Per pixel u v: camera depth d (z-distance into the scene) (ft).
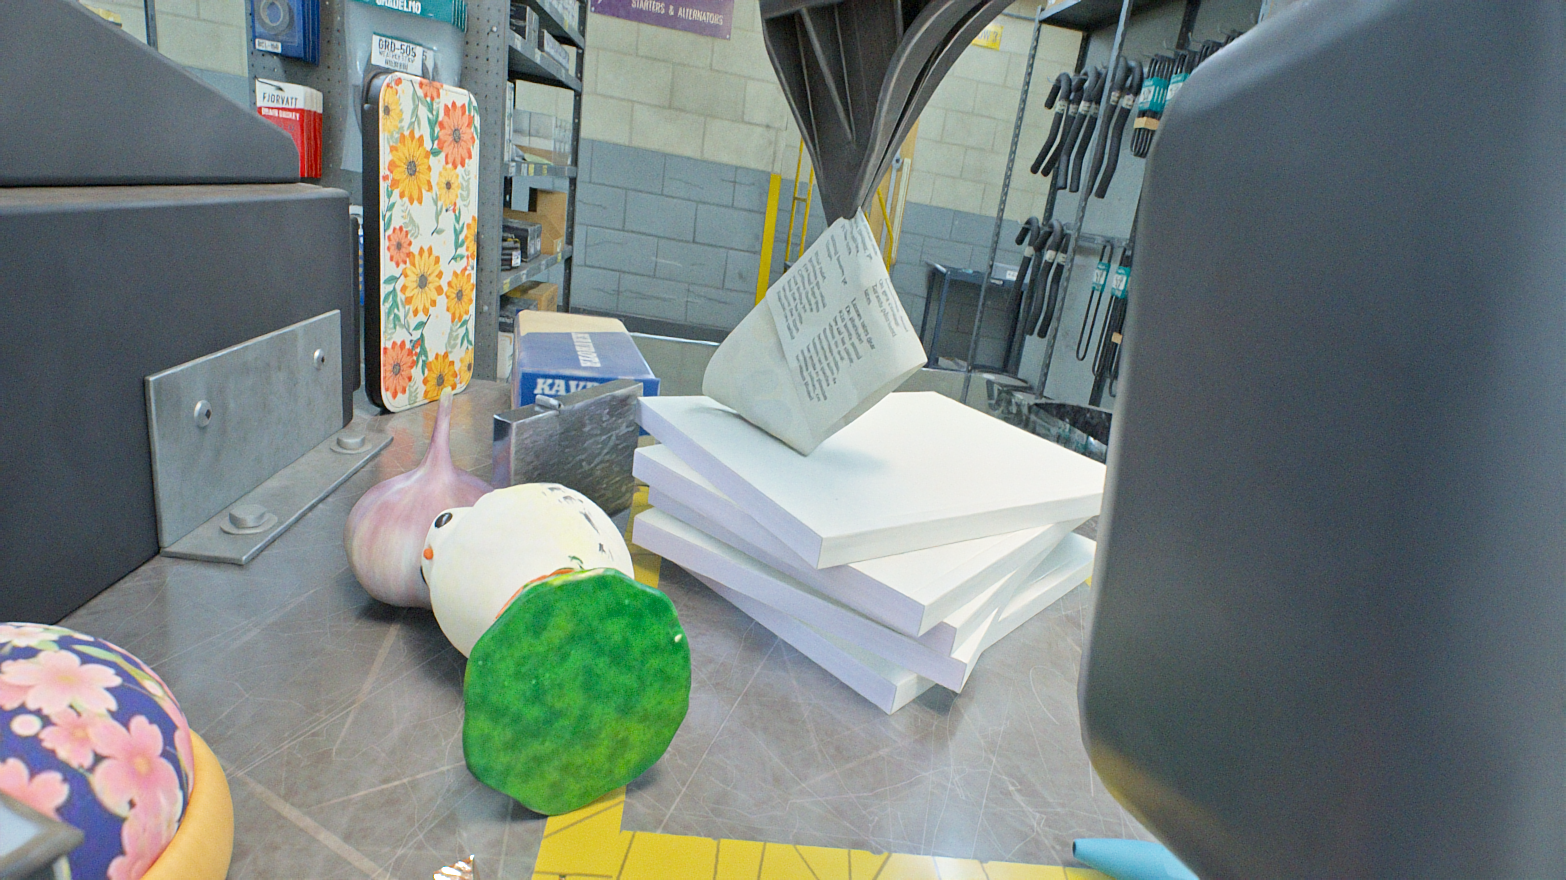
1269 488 0.260
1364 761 0.216
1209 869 0.278
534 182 13.648
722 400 1.159
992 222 19.081
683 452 1.058
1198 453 0.297
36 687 0.434
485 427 1.484
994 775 0.787
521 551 0.712
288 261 1.117
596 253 14.070
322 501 1.094
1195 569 0.292
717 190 13.946
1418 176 0.216
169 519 0.897
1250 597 0.263
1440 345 0.207
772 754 0.761
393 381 1.448
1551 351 0.188
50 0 0.750
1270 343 0.266
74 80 0.788
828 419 1.009
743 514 0.943
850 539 0.833
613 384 1.164
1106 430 8.196
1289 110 0.268
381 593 0.831
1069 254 10.698
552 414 0.997
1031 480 1.120
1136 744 0.317
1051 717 0.900
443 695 0.761
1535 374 0.190
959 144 18.500
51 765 0.413
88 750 0.431
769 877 0.624
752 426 1.138
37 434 0.712
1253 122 0.285
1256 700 0.256
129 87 0.863
